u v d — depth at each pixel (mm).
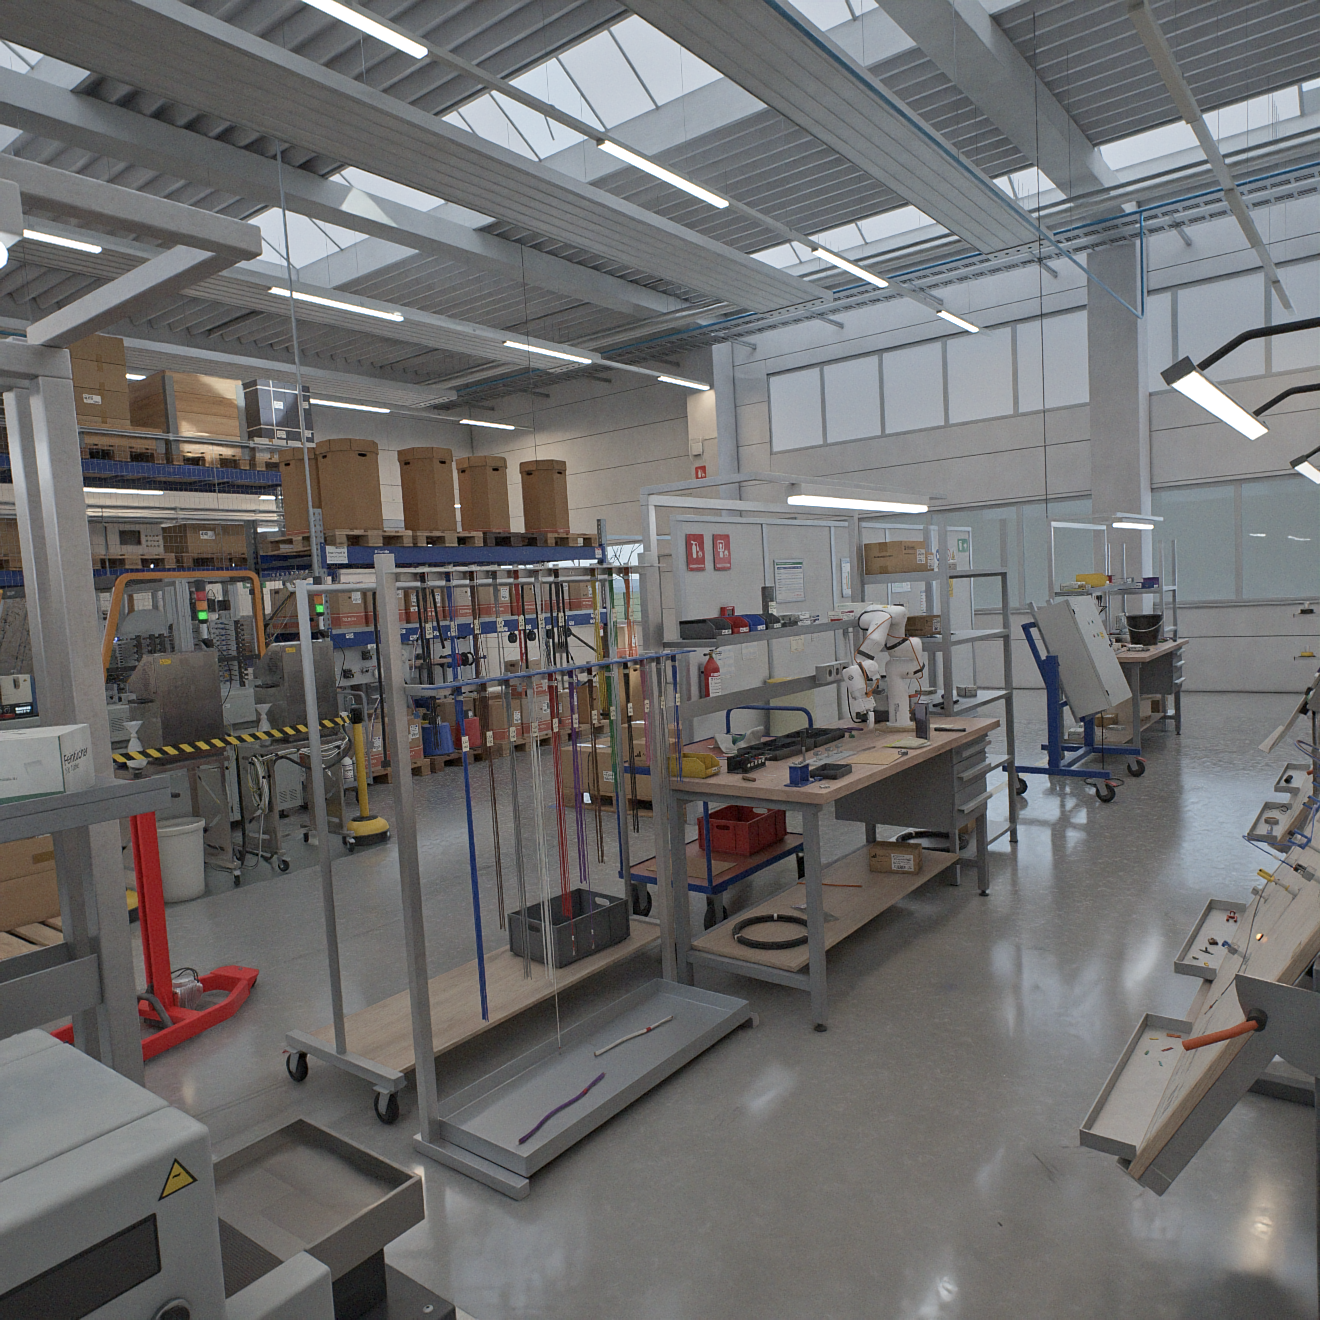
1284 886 1960
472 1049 3449
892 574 5018
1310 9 7764
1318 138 8972
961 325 11912
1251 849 5264
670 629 16463
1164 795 6585
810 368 14414
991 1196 2474
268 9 6949
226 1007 3780
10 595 8000
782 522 7451
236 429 10209
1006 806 6532
